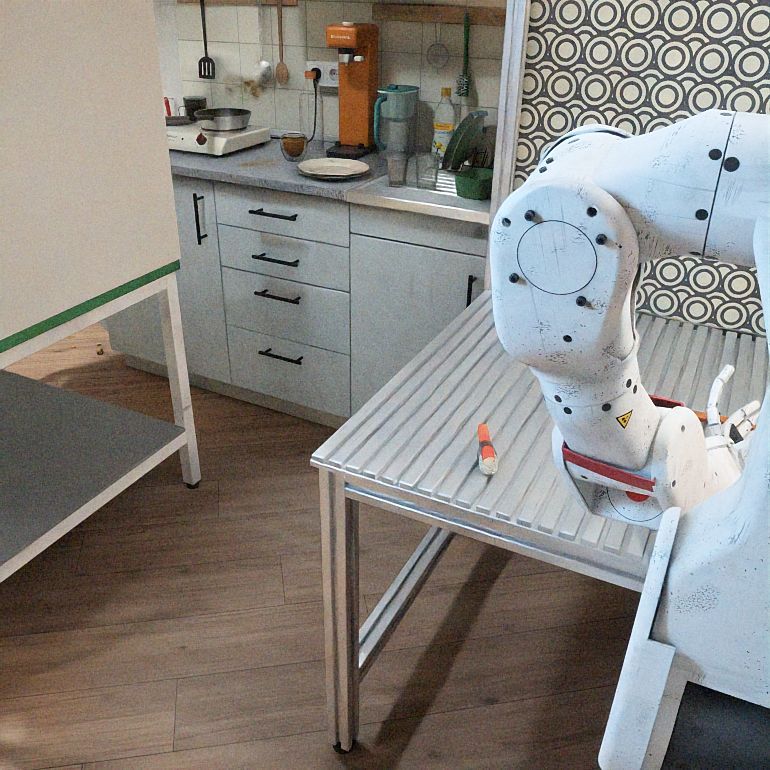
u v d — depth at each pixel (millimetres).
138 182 1796
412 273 2172
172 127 2618
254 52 2739
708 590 566
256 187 2296
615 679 1727
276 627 1851
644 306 1707
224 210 2392
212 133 2536
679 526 637
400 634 1839
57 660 1741
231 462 2470
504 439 1236
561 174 525
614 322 548
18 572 1995
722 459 926
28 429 2192
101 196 1702
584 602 1943
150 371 2999
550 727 1613
